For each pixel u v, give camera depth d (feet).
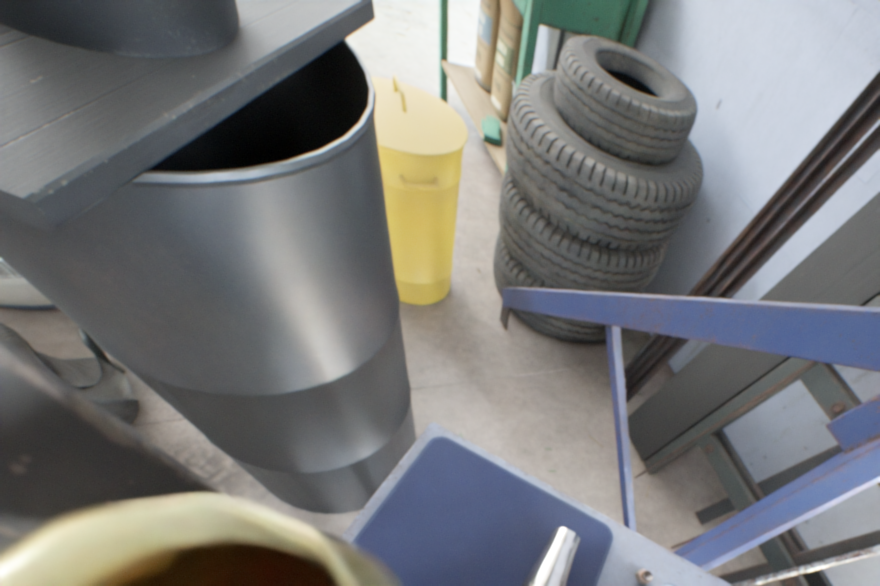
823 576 3.552
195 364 1.612
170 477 0.461
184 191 1.071
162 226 1.119
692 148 4.131
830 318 1.560
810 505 1.711
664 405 4.302
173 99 1.040
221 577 0.374
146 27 1.036
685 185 3.714
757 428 4.629
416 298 4.757
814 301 3.005
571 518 1.417
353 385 2.138
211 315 1.412
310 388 1.931
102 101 0.968
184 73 1.097
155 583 0.314
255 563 0.390
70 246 1.130
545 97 3.649
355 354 1.981
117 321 1.402
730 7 3.682
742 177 4.003
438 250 4.271
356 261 1.630
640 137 3.388
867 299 2.745
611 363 3.072
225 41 1.198
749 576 3.946
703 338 2.152
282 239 1.314
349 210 1.459
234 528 0.244
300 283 1.476
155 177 1.012
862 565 3.951
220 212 1.150
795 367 3.170
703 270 4.719
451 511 1.306
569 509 1.431
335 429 2.339
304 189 1.257
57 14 0.963
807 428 4.088
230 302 1.393
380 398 2.453
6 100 0.891
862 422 1.509
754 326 1.862
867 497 3.742
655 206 3.640
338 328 1.769
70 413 0.326
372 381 2.261
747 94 3.751
